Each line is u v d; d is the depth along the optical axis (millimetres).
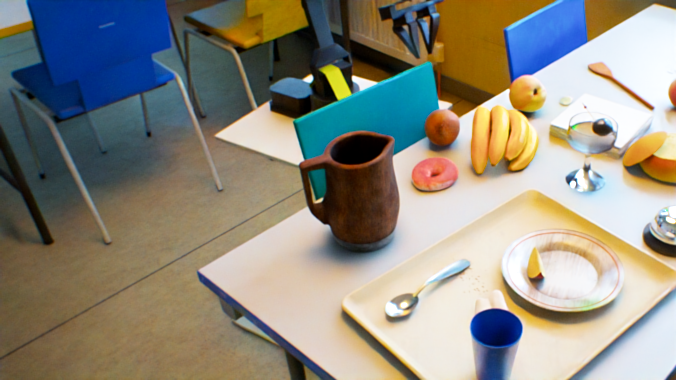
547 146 1449
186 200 2519
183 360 1936
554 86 1661
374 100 1462
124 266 2237
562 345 1016
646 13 2029
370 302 1079
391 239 1196
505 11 2757
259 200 2526
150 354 1952
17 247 2303
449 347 1010
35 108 2167
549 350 1008
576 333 1035
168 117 2983
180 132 2888
